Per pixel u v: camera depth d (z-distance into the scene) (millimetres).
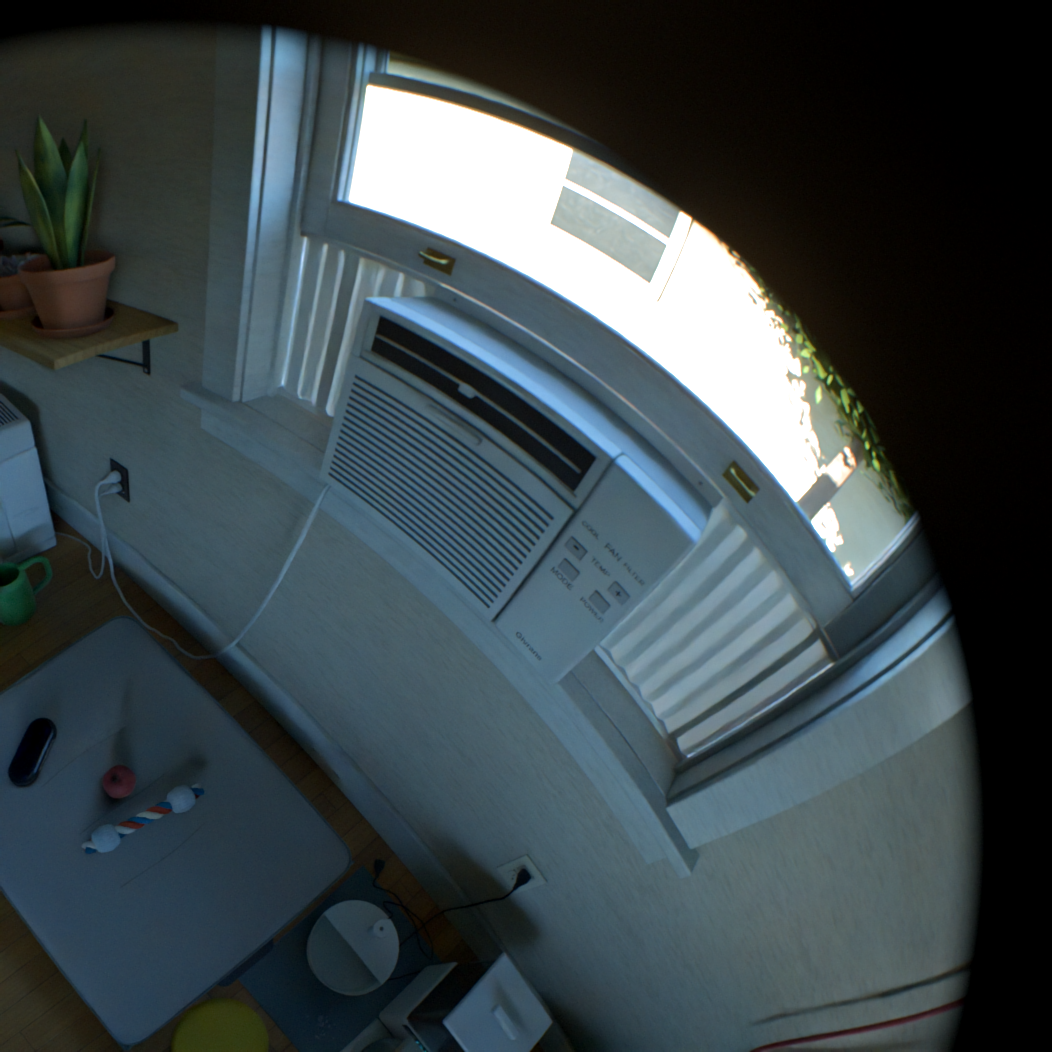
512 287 290
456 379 363
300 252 448
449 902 1209
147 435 968
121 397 921
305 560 901
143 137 298
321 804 1340
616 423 317
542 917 934
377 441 511
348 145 225
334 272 450
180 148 302
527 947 1036
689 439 263
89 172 405
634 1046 820
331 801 1343
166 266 542
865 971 243
